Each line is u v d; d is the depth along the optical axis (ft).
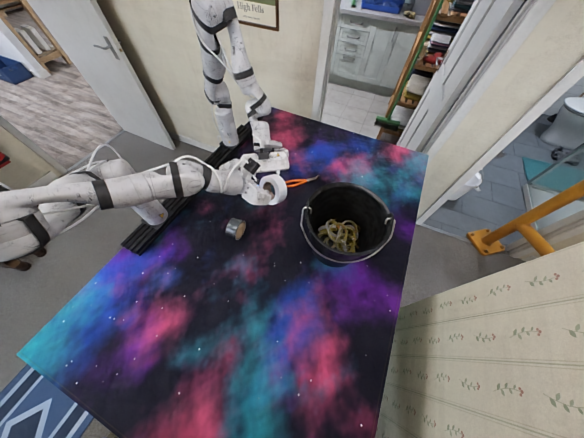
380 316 2.731
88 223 6.566
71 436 4.115
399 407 3.106
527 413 1.602
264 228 3.368
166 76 6.376
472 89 3.761
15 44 9.737
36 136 8.581
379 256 3.166
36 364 2.388
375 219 2.747
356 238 3.096
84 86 10.603
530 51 3.186
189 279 2.917
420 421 2.608
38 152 6.790
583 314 1.501
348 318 2.709
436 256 6.281
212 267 3.013
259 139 2.624
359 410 2.246
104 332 2.563
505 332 1.987
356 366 2.446
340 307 2.776
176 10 4.783
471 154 4.612
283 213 3.527
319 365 2.441
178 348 2.494
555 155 8.652
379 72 10.029
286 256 3.129
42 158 6.957
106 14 5.588
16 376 4.572
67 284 5.600
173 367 2.399
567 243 5.333
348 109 10.174
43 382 4.527
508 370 1.840
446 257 6.272
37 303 5.345
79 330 2.569
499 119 3.952
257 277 2.954
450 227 6.823
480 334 2.237
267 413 2.215
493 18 3.690
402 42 8.902
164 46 5.615
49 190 1.282
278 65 4.799
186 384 2.323
